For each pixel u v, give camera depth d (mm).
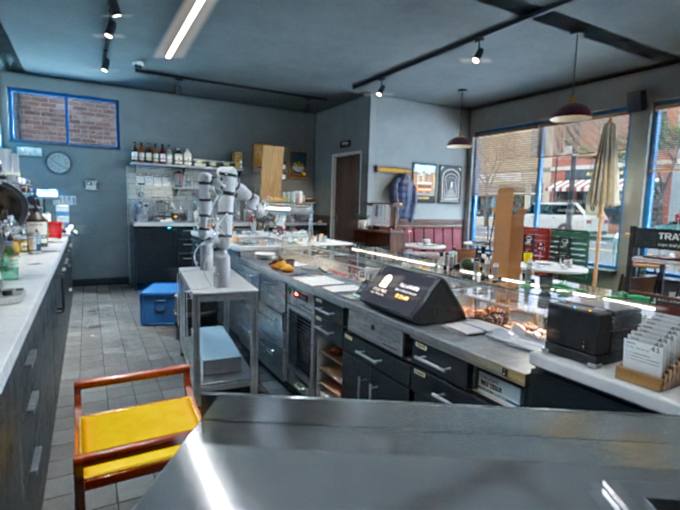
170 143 6673
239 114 7126
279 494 621
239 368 2920
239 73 5458
